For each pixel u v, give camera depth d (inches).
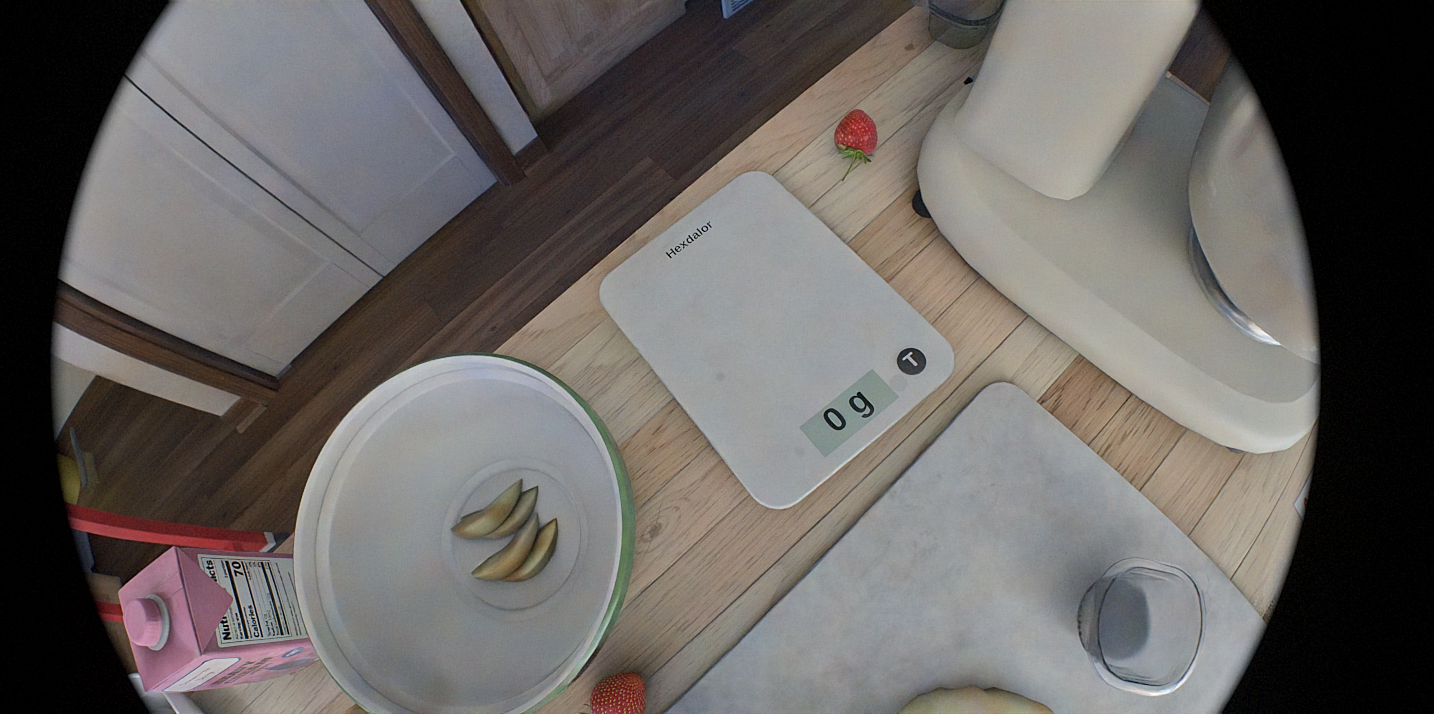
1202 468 12.09
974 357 13.98
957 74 16.84
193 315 49.22
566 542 13.85
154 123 35.48
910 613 12.00
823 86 17.50
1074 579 11.58
